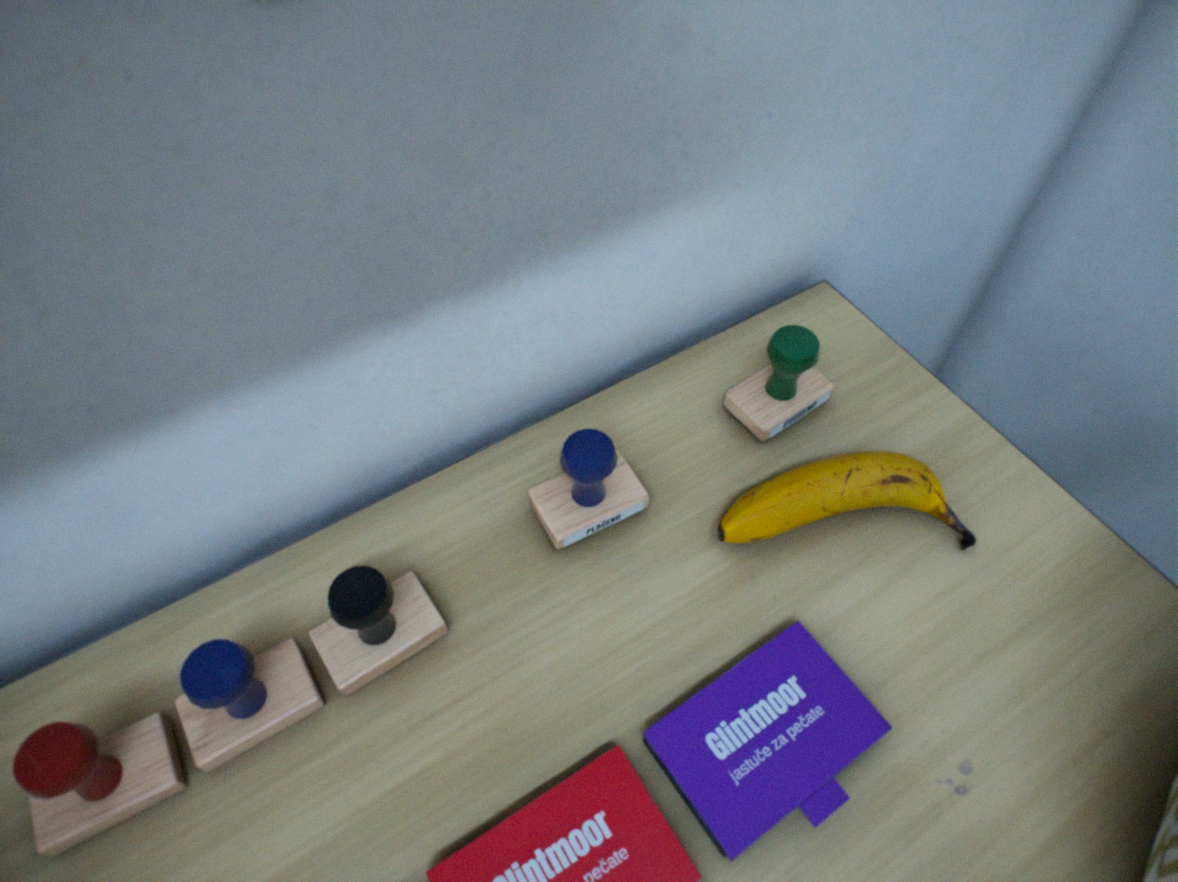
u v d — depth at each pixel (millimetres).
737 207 520
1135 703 436
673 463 526
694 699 421
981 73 565
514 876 372
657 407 553
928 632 459
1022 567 483
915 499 490
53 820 385
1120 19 619
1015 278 834
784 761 403
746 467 525
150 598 476
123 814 392
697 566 483
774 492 472
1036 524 501
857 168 565
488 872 373
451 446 534
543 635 457
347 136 334
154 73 278
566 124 393
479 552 488
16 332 316
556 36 355
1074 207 745
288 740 423
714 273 560
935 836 397
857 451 532
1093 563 485
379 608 401
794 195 546
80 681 441
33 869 387
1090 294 770
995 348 897
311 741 422
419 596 454
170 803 405
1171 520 803
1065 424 861
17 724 427
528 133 385
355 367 433
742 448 534
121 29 263
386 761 417
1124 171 692
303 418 438
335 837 396
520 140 385
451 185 381
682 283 547
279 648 435
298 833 397
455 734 425
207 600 469
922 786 411
